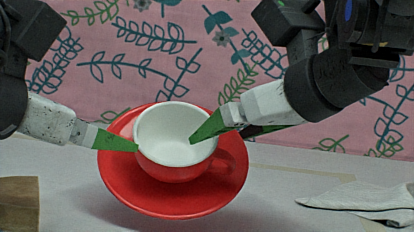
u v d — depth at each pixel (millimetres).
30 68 1566
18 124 913
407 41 894
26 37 894
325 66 964
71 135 927
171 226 1072
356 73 944
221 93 1571
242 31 1554
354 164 1511
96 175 1248
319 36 1034
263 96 992
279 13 993
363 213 1218
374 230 1157
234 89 1570
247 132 1105
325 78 963
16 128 914
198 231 1066
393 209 1229
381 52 929
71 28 1555
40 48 905
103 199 1143
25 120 915
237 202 1205
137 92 1571
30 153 1319
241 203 1203
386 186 1392
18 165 1248
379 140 1582
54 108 914
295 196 1270
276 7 995
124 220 1072
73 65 1565
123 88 1570
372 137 1582
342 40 914
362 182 1386
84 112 1577
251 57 1561
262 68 1564
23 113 911
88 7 1549
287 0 1015
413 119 1576
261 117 988
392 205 1225
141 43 1558
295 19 996
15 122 910
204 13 1550
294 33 999
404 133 1580
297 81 982
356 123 1578
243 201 1213
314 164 1475
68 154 1340
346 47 922
